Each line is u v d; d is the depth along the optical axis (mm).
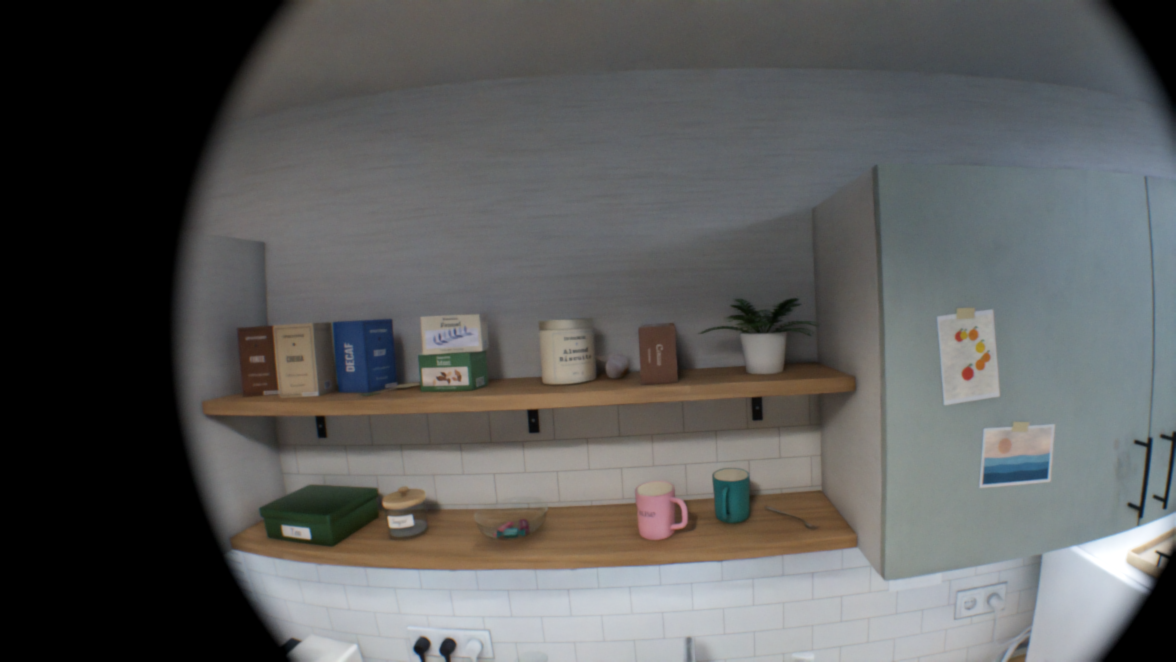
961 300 729
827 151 1059
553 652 1065
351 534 888
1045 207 731
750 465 1070
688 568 1073
